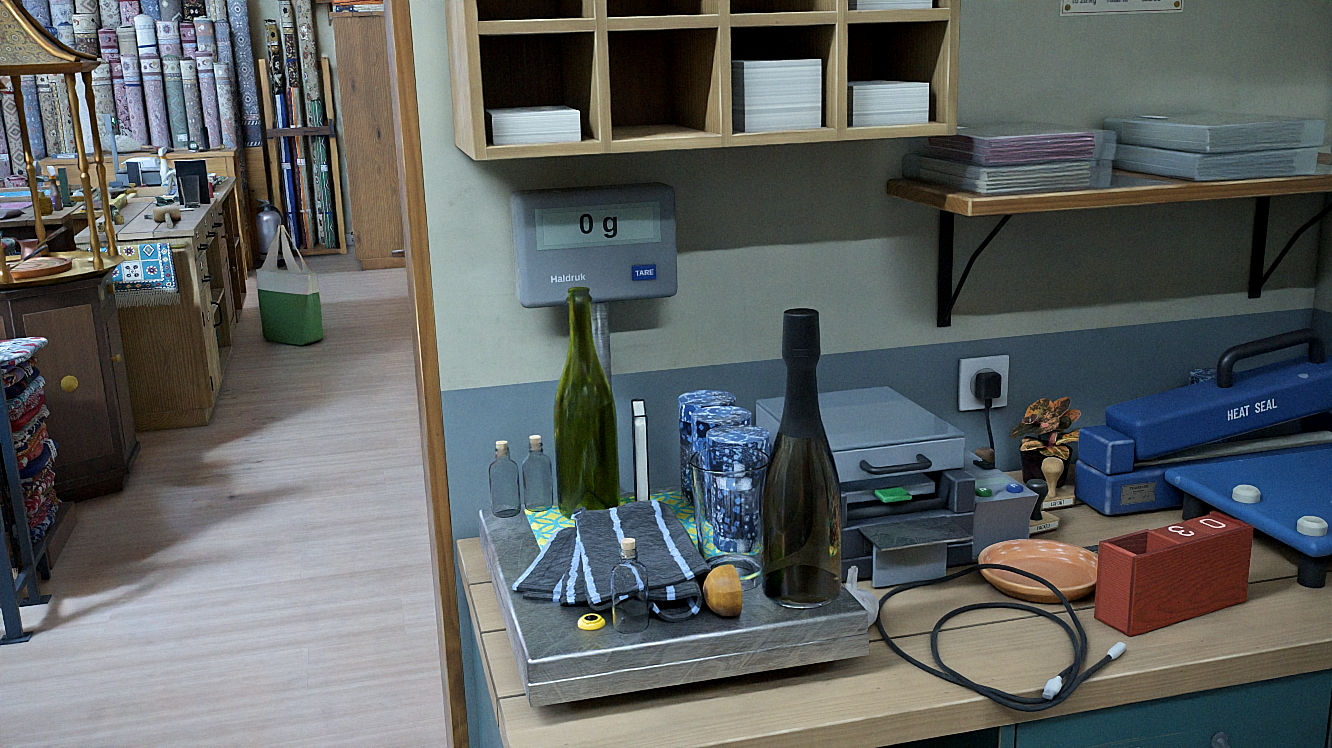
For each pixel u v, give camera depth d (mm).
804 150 1821
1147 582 1458
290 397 5864
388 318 7488
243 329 7319
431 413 1781
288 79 9704
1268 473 1774
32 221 6167
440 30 1655
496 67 1678
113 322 4670
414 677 3236
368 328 7240
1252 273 2059
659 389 1858
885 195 1870
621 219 1685
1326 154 1999
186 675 3285
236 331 7273
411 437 5210
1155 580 1463
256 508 4462
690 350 1855
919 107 1617
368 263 9101
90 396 4515
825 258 1871
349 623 3550
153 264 5152
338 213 9765
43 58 4220
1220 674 1421
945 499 1669
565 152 1496
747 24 1512
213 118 9015
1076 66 1895
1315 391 1849
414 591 3744
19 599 3777
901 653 1437
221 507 4483
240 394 5942
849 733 1316
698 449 1594
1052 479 1850
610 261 1697
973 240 1924
